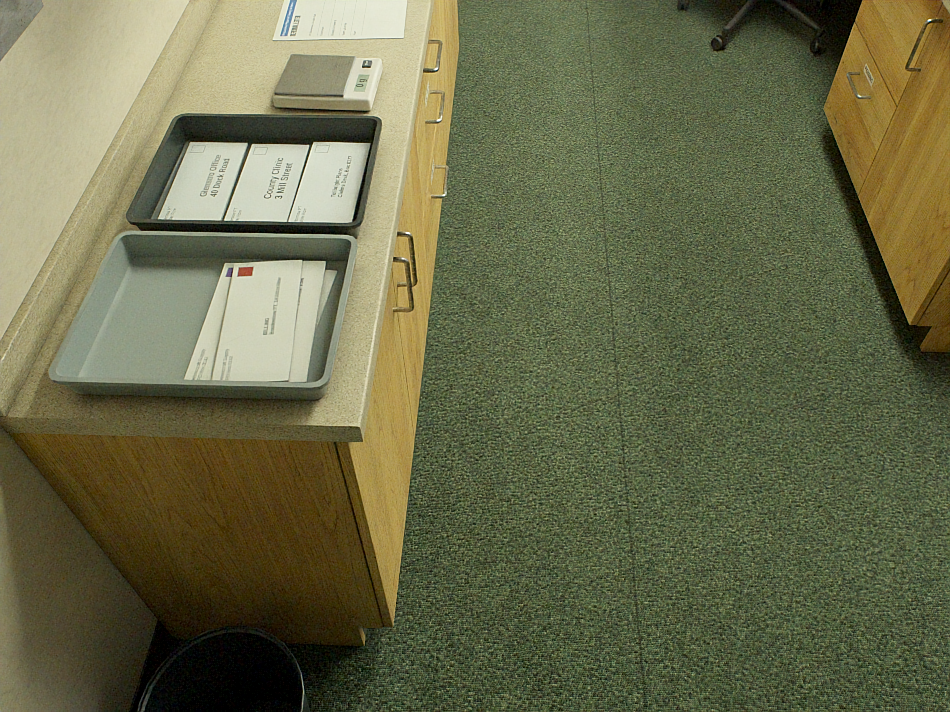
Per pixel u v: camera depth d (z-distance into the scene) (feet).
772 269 7.874
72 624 4.362
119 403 3.686
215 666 4.885
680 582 5.845
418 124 6.073
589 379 7.052
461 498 6.322
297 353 3.787
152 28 5.141
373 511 4.431
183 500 4.157
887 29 7.497
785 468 6.437
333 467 3.846
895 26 7.342
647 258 8.011
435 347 7.324
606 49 10.529
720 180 8.764
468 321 7.520
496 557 5.997
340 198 4.523
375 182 4.676
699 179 8.783
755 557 5.958
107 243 4.383
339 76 5.186
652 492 6.322
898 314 7.463
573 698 5.347
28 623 3.964
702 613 5.696
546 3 11.338
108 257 4.070
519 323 7.491
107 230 4.452
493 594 5.815
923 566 5.892
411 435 6.067
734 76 10.055
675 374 7.068
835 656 5.492
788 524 6.124
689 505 6.242
